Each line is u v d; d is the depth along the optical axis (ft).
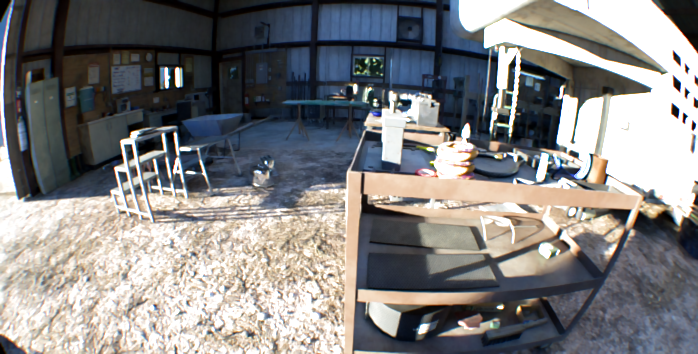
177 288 3.703
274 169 9.556
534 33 5.746
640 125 5.069
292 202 7.484
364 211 3.845
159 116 14.200
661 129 3.978
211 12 19.684
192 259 4.560
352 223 1.882
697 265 2.467
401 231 3.334
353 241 1.941
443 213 3.739
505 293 2.055
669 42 2.597
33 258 2.508
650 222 5.937
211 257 4.732
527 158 2.796
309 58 23.021
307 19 21.419
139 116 12.584
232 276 4.303
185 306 3.367
